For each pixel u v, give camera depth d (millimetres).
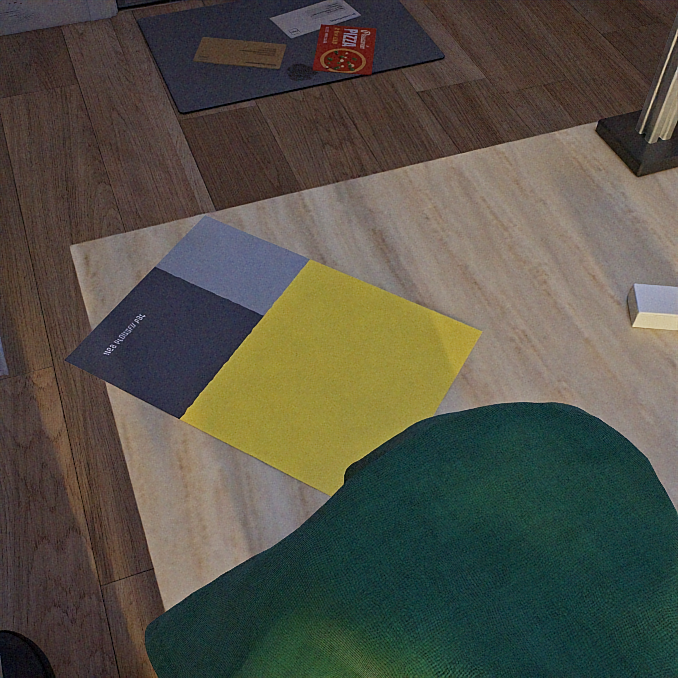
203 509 447
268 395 493
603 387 504
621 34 2256
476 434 269
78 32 2200
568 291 552
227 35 2197
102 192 1810
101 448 1409
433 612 230
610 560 243
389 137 1953
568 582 241
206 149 1910
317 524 252
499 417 273
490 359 515
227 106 2013
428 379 503
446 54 2176
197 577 423
